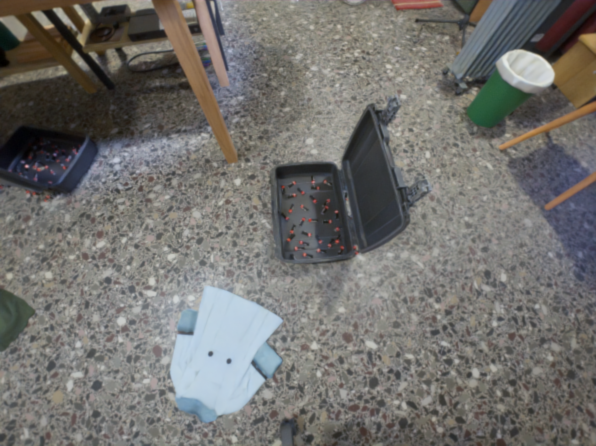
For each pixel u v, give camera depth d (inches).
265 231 40.32
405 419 30.91
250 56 56.60
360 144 35.25
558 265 38.76
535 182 44.72
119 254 38.55
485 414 31.10
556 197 43.59
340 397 31.82
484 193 43.61
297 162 41.07
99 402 31.04
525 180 44.84
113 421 30.30
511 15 38.33
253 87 52.64
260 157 45.72
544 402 31.57
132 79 53.57
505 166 45.94
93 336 34.01
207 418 29.78
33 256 38.20
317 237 38.96
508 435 30.20
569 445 29.72
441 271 38.22
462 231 40.78
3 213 40.98
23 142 45.24
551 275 38.13
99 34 44.93
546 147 47.97
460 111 51.06
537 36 42.97
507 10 37.46
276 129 48.26
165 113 49.70
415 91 53.00
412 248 39.56
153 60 56.02
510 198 43.32
